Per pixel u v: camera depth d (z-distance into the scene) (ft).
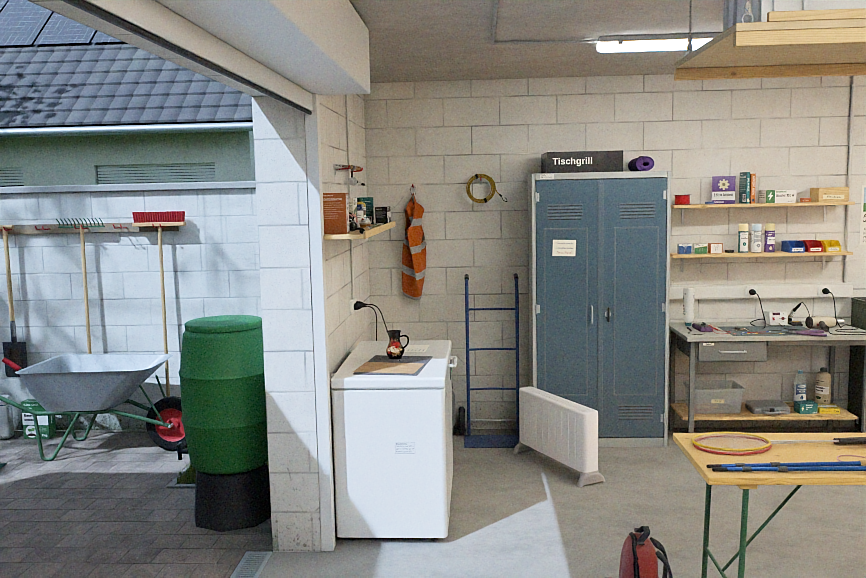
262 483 14.164
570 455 15.848
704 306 18.752
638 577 9.437
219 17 6.825
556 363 17.620
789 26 5.770
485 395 19.304
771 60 7.193
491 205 18.756
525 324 19.044
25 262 19.565
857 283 18.490
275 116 12.109
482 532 13.493
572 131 18.450
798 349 18.746
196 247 19.277
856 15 5.735
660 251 17.202
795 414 17.754
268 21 7.023
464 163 18.677
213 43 7.514
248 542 13.304
